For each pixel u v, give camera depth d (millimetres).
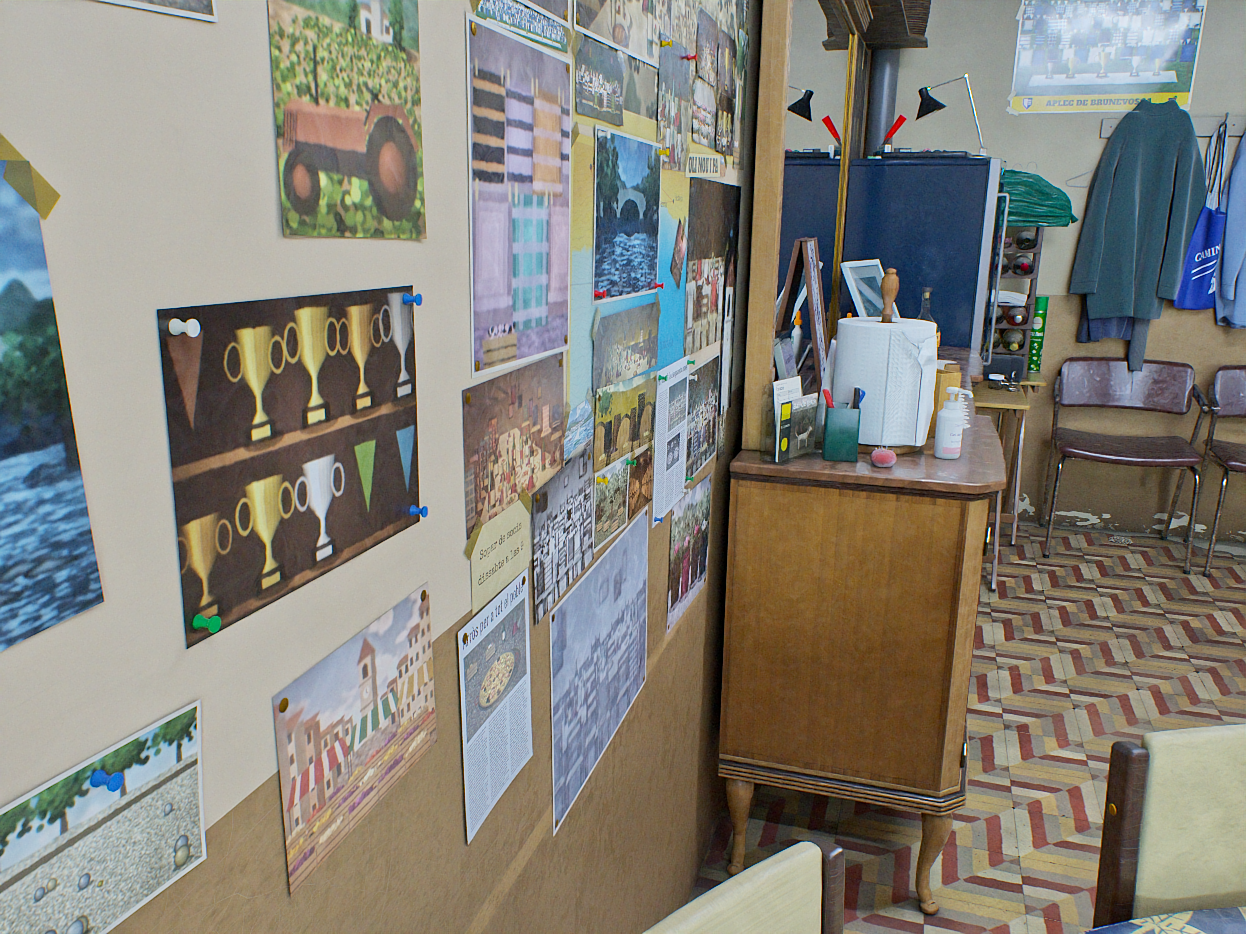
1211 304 4296
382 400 750
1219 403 4264
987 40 4339
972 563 1904
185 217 542
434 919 922
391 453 770
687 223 1586
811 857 798
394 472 777
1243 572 4142
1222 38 4100
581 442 1191
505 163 919
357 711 757
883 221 3736
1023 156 4403
